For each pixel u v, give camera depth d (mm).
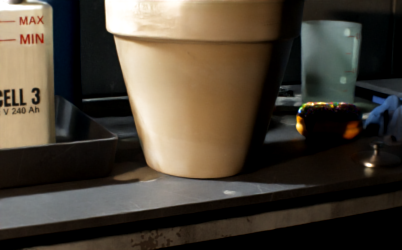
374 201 942
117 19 808
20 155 788
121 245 791
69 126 1026
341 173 884
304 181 850
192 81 791
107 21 843
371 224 1658
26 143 858
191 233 828
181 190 809
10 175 791
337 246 1692
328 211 911
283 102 1332
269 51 805
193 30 760
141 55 805
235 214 849
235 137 833
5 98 834
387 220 1743
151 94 820
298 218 892
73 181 833
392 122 1082
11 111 841
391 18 1622
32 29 831
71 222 710
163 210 753
